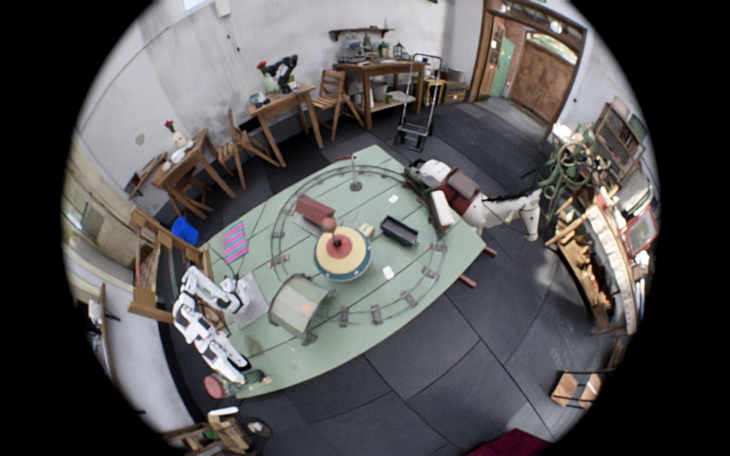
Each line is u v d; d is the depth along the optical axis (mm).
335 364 364
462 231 554
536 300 798
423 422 487
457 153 1699
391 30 1337
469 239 535
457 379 645
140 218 236
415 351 806
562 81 1274
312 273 517
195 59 601
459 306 922
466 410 472
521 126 2263
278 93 1284
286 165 1753
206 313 414
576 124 859
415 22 1363
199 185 1526
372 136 1915
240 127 1532
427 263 508
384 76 2054
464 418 430
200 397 422
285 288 357
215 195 1646
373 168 741
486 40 1370
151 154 844
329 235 436
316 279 506
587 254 604
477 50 1603
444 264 500
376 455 324
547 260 943
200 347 151
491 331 780
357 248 414
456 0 949
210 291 321
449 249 525
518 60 2076
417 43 1721
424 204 616
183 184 1147
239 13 494
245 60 986
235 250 566
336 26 1143
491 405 430
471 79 2177
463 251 515
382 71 1429
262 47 976
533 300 807
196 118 1073
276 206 669
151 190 1049
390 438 430
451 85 2123
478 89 2433
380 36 1457
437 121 2101
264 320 433
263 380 301
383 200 646
